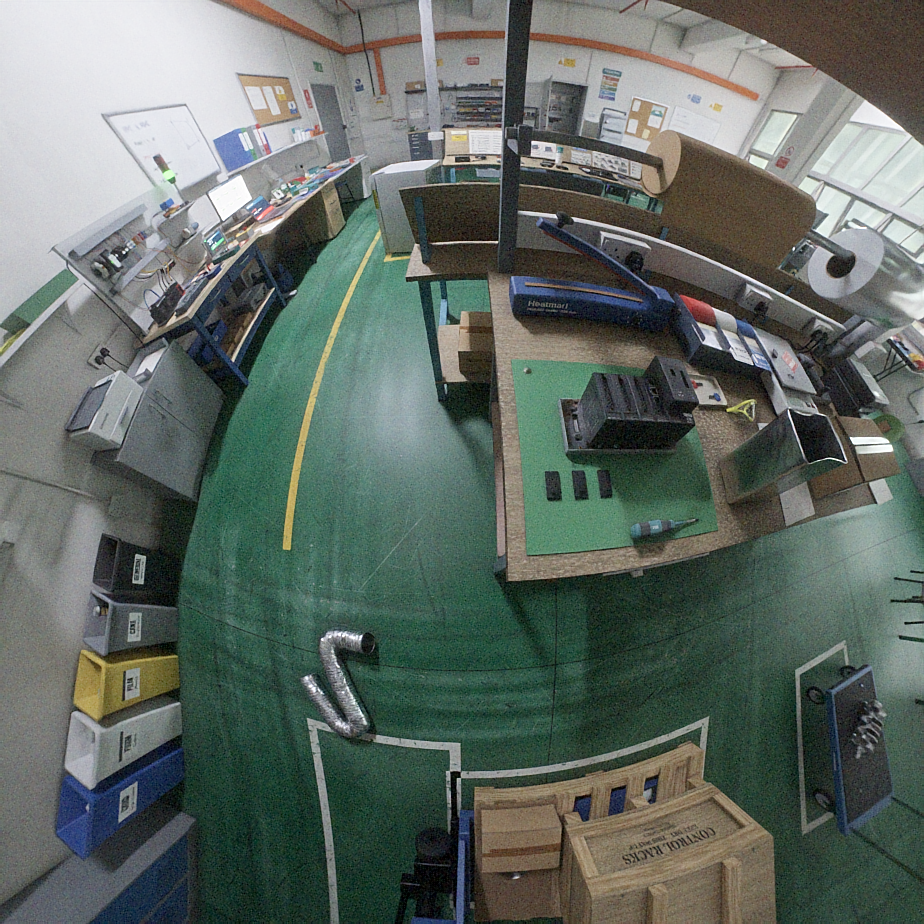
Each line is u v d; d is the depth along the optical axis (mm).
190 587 1191
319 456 1490
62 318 527
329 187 1992
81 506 705
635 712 937
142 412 902
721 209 277
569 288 603
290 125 1628
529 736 946
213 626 1114
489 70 2265
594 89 2348
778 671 846
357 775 836
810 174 1600
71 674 476
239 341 1577
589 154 1670
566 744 908
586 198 576
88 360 691
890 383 1462
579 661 1088
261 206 1480
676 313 621
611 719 940
